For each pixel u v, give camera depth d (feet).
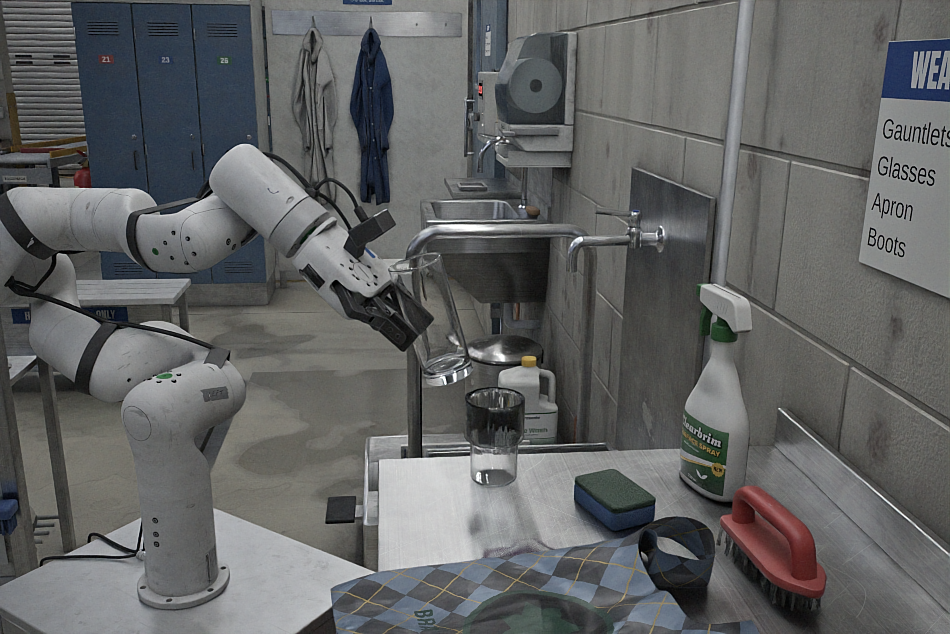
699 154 5.286
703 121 5.209
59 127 36.778
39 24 35.558
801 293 4.026
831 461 3.681
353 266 3.325
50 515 8.490
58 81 36.243
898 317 3.269
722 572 3.157
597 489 3.545
